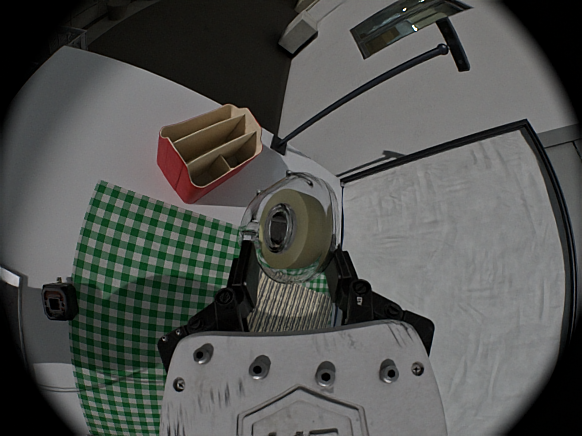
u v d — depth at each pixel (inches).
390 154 28.83
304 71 66.83
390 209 24.93
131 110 11.98
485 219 13.84
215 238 16.74
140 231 12.22
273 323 18.89
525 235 9.21
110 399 5.90
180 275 13.91
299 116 58.09
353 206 30.30
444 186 18.75
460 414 7.06
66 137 7.40
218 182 15.26
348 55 44.72
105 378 6.59
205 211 16.52
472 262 13.94
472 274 13.54
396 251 22.32
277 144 23.59
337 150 39.83
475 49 13.69
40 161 5.55
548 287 5.38
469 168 16.05
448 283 15.53
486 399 5.87
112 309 9.28
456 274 15.08
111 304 9.33
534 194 8.59
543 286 5.97
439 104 21.64
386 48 32.37
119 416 5.53
